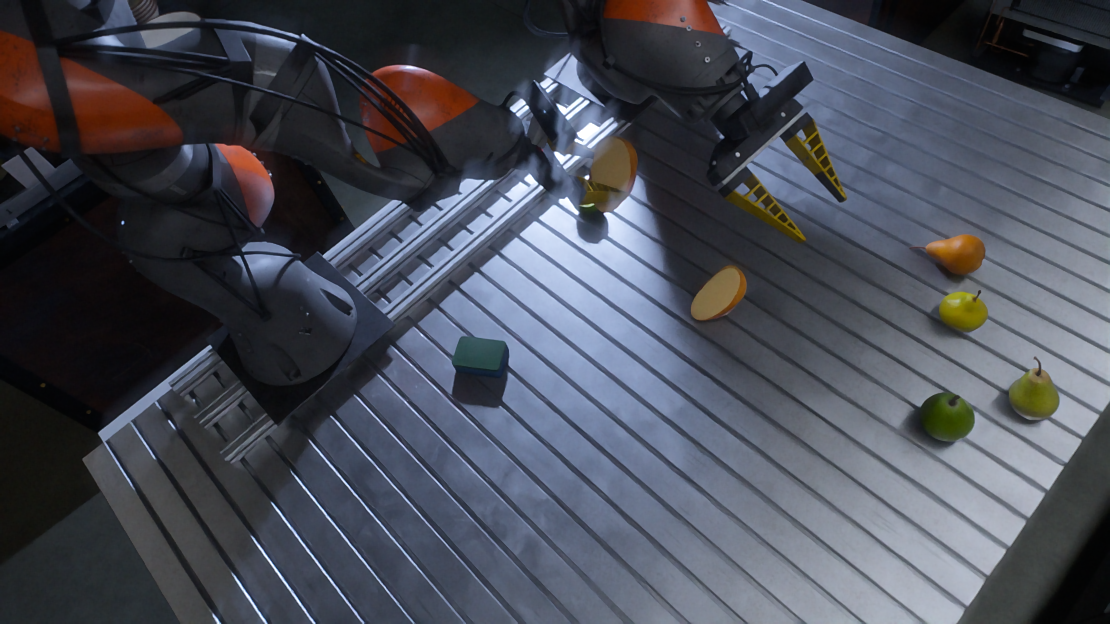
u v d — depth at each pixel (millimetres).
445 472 1233
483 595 1112
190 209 1023
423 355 1370
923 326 1245
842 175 1451
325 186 2202
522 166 984
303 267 1284
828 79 1604
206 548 1225
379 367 1371
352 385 1359
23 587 2119
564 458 1219
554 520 1159
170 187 904
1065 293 1238
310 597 1152
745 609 1045
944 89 1535
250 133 772
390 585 1155
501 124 917
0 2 634
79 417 2068
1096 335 1189
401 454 1264
